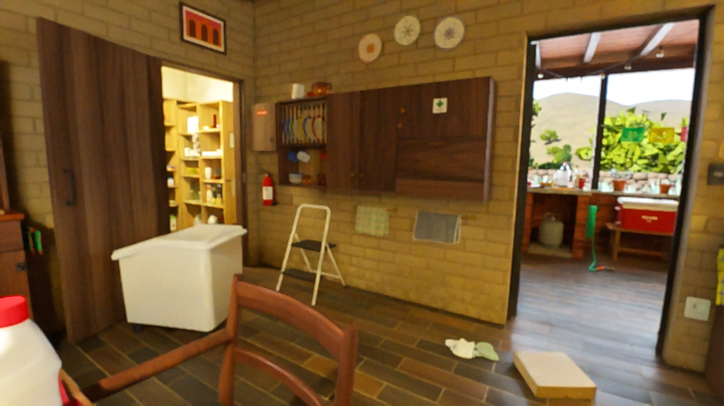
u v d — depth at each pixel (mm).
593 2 1861
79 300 1986
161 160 2564
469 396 1613
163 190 2597
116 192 2205
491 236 2312
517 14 2077
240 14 3170
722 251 1540
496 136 2225
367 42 2663
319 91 2727
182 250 1944
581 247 3908
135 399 1536
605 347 2043
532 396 1609
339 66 2844
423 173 2221
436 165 2167
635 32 3365
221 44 3009
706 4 1603
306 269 3298
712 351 1687
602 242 4331
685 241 1775
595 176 4321
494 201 2278
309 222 3212
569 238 4449
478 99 1983
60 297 2111
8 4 1777
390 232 2743
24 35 1854
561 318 2439
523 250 4263
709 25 1651
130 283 2031
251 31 3304
